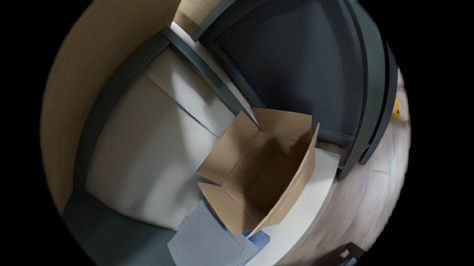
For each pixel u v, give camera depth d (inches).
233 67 17.19
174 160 17.83
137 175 14.43
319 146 20.48
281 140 14.89
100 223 5.68
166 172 17.29
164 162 16.90
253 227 8.24
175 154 17.78
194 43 15.66
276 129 13.94
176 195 18.83
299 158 15.42
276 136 14.96
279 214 9.98
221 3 6.88
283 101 17.68
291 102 16.54
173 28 12.89
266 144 18.85
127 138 13.05
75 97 3.30
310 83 11.19
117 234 6.99
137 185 14.48
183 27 12.47
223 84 16.83
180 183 18.99
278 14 6.30
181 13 9.71
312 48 7.32
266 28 8.65
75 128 4.76
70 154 4.23
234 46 13.64
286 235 10.24
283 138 13.95
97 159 9.98
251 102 22.22
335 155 12.13
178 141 17.75
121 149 12.61
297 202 12.65
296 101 15.57
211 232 10.32
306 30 6.07
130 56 8.96
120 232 7.89
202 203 14.30
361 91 5.68
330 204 12.13
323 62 7.64
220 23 9.98
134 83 12.27
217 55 15.68
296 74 11.67
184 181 19.38
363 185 8.25
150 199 15.95
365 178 8.50
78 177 5.67
